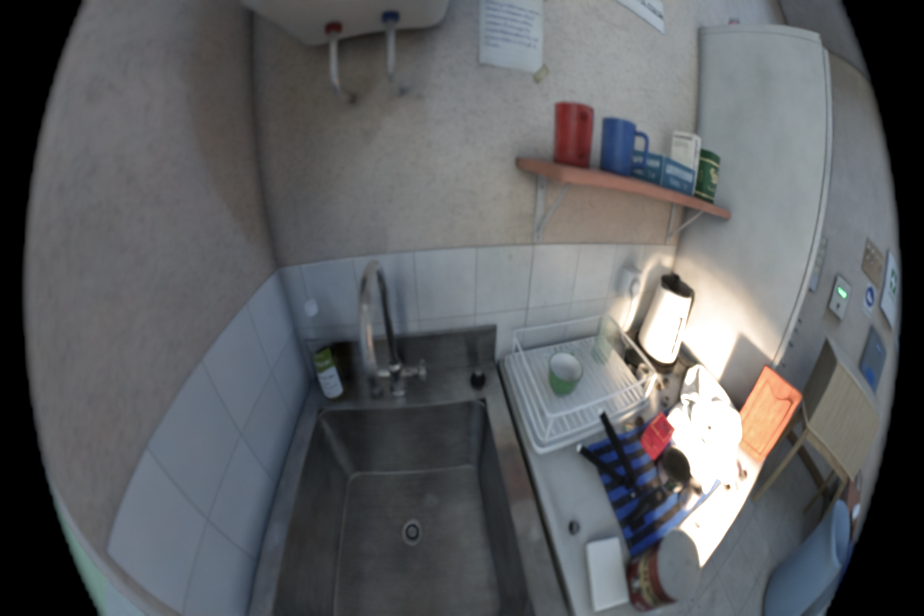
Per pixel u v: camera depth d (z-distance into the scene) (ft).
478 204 1.672
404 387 1.904
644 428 1.453
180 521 0.350
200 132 0.658
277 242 1.501
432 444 2.004
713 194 1.401
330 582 1.147
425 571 1.404
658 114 1.527
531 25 1.218
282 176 1.338
